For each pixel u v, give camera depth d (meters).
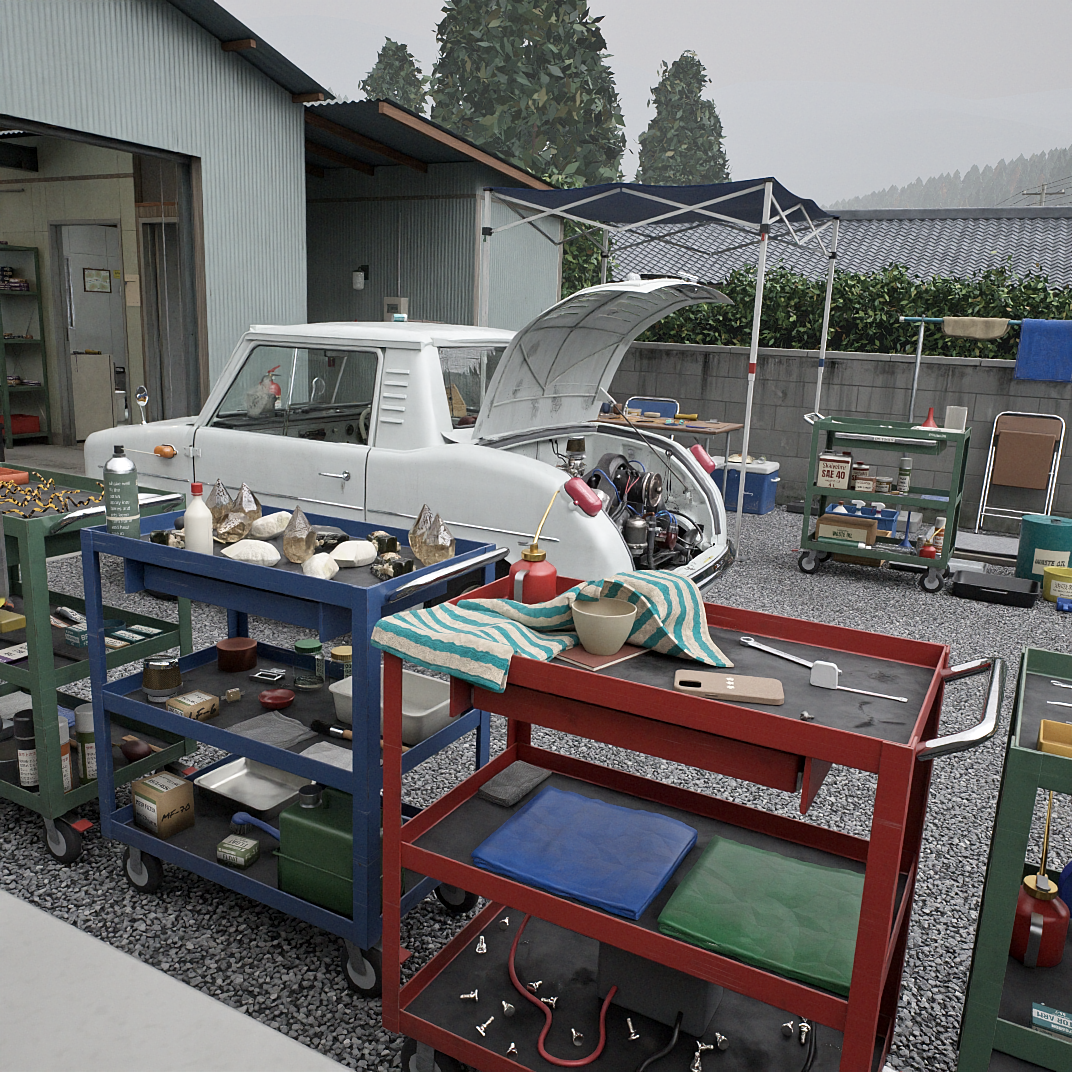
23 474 2.600
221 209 6.403
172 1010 0.160
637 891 1.411
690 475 4.084
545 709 1.355
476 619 1.499
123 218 7.916
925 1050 1.784
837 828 2.562
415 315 8.709
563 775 1.808
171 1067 0.148
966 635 4.304
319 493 3.640
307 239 9.152
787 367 7.156
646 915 1.388
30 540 2.019
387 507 3.493
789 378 7.164
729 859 1.503
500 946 1.781
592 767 1.779
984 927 1.134
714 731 1.188
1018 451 6.390
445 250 8.425
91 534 1.939
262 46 6.204
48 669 2.101
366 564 1.908
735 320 9.859
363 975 1.828
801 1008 1.198
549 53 31.050
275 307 6.970
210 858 2.028
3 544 0.853
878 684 1.371
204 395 6.566
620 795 1.740
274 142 6.726
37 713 2.110
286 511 2.232
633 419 6.382
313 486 3.649
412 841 1.558
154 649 2.358
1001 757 3.048
